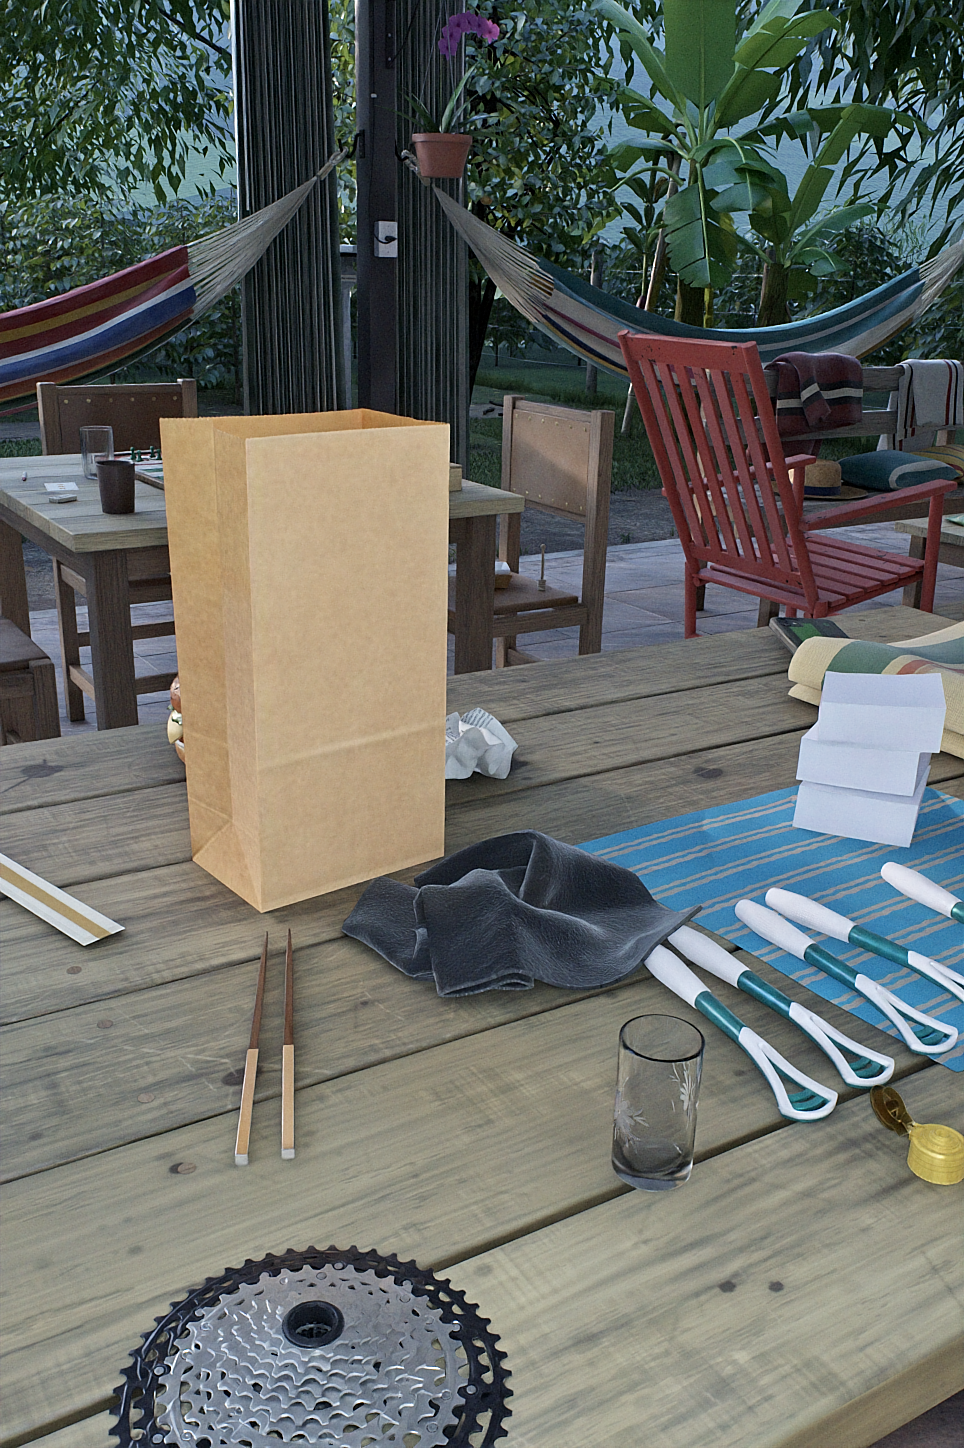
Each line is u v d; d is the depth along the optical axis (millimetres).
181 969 809
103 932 842
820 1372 525
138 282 4141
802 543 3196
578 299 4917
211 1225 596
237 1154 634
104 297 4102
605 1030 756
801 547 3200
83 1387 509
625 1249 588
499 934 791
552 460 3070
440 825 960
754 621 4640
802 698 1324
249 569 801
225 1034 742
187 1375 504
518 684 1370
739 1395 514
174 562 872
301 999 779
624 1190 633
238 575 818
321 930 860
